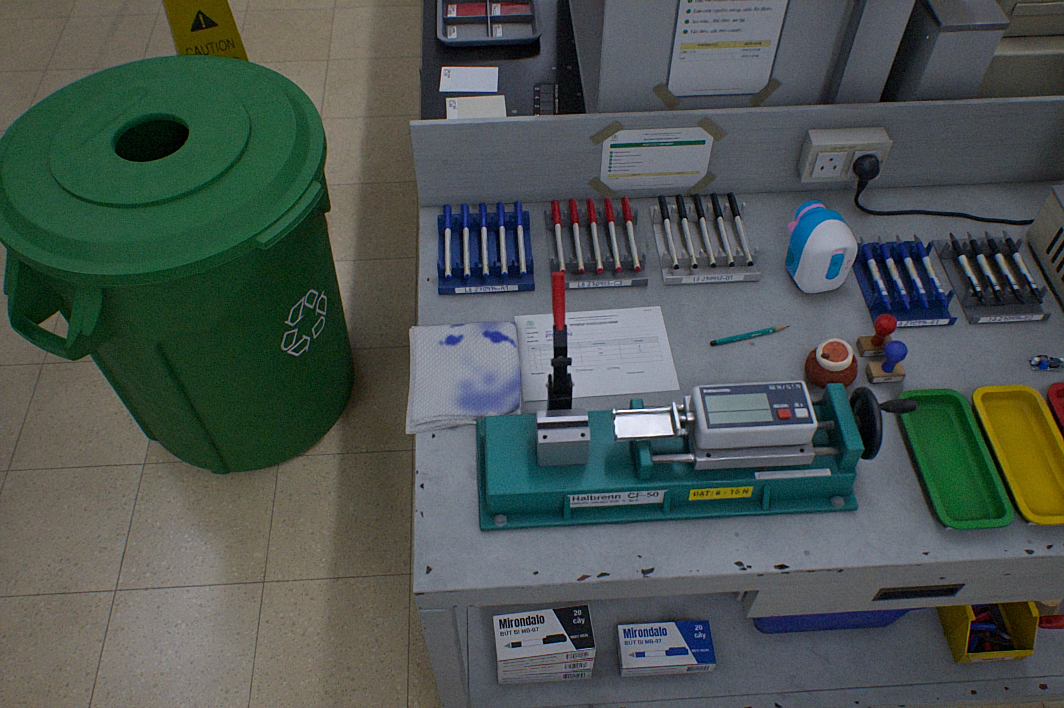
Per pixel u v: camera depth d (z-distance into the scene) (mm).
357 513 1991
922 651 1605
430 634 1166
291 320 1758
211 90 1681
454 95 1590
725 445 1068
